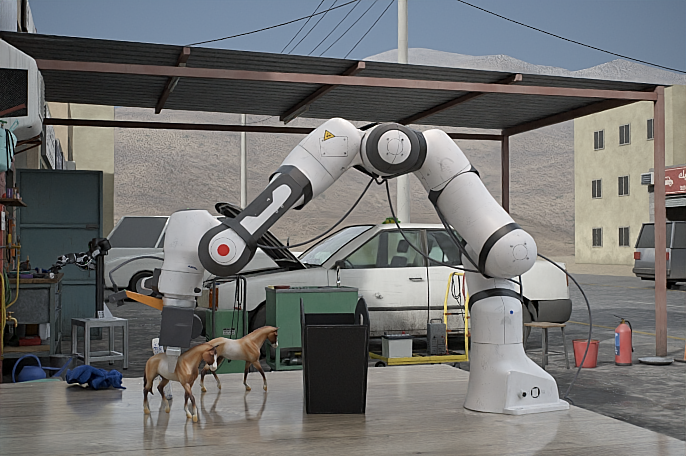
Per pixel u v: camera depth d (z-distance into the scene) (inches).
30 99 260.77
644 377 301.99
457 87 336.90
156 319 546.54
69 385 85.91
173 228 69.57
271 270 414.64
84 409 73.16
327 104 423.76
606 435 62.67
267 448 58.80
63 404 75.53
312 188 69.55
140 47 311.04
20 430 64.86
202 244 66.67
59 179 421.88
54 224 419.47
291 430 64.54
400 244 414.38
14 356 297.21
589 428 65.08
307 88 383.07
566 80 357.87
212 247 66.08
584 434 63.01
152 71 305.05
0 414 71.11
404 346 304.61
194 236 69.51
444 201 71.96
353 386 70.60
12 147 251.56
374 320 360.49
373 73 350.72
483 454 56.98
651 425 221.37
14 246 281.46
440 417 69.34
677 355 363.46
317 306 291.37
